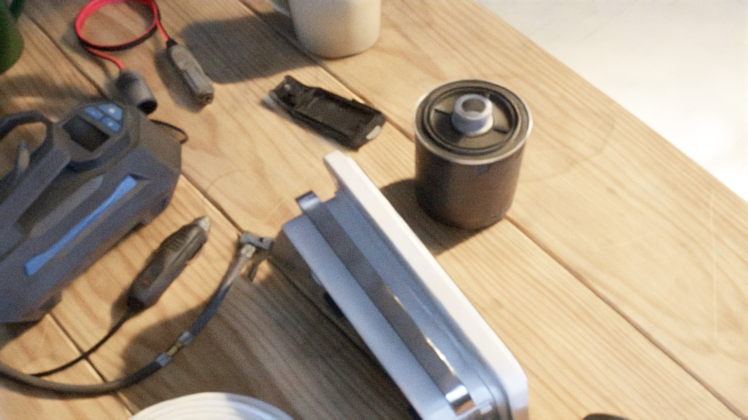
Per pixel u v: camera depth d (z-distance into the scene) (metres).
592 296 0.722
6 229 0.611
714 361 0.689
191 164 0.797
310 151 0.800
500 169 0.667
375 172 0.787
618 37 0.946
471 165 0.653
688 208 0.760
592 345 0.701
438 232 0.756
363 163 0.792
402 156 0.795
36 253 0.651
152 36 0.875
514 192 0.731
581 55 0.934
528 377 0.689
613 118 0.809
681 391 0.678
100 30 0.882
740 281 0.724
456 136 0.661
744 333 0.700
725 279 0.725
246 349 0.707
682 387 0.680
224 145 0.806
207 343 0.711
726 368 0.686
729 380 0.681
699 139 0.878
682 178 0.776
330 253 0.617
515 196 0.771
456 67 0.843
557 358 0.696
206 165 0.796
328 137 0.807
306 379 0.694
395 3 0.886
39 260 0.656
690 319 0.709
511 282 0.731
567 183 0.776
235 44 0.865
